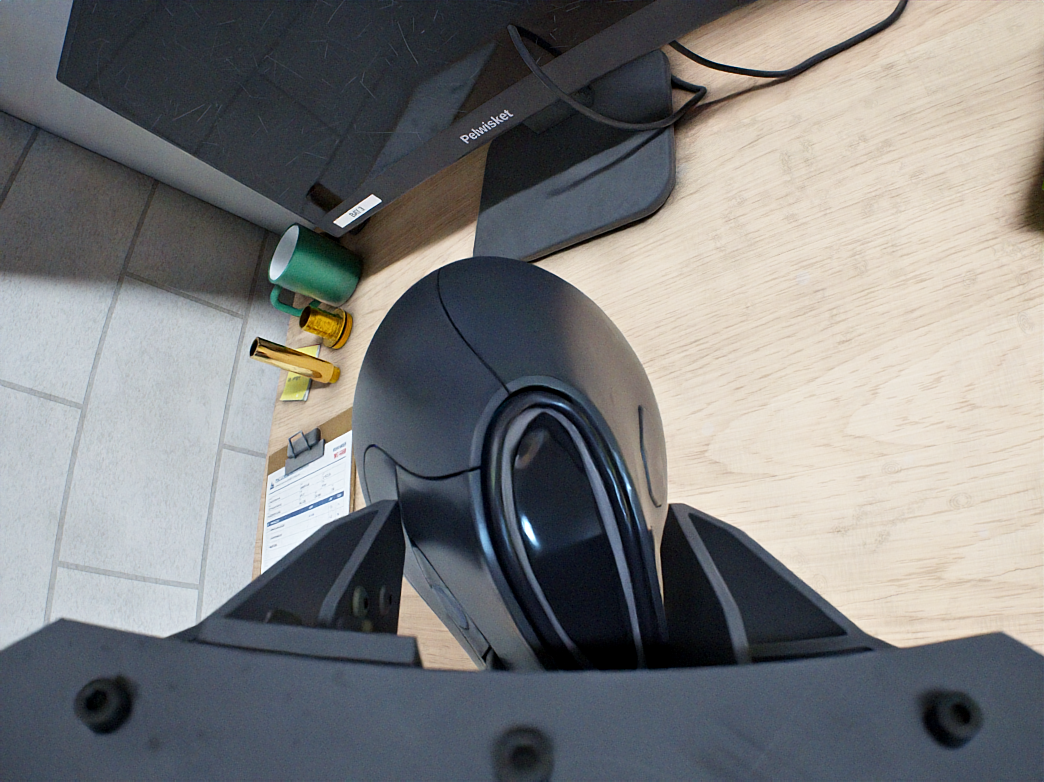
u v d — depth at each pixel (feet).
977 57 0.976
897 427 0.952
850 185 1.129
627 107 1.581
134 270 2.499
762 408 1.143
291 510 2.315
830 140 1.186
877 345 1.016
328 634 0.185
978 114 0.958
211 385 2.695
